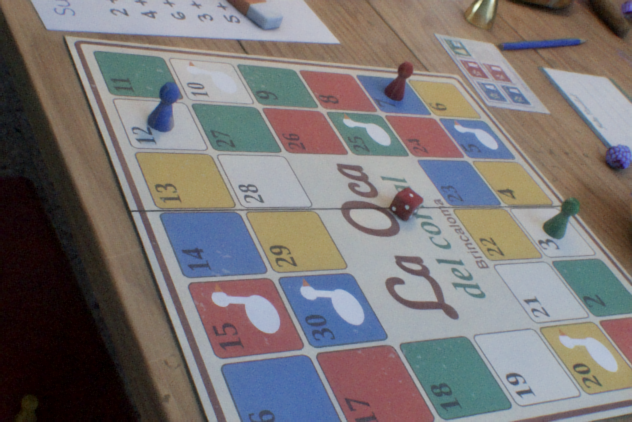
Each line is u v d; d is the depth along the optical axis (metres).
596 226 0.661
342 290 0.491
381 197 0.579
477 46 0.848
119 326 0.430
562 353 0.521
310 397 0.421
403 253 0.539
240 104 0.603
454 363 0.478
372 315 0.484
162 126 0.542
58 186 0.504
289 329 0.451
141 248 0.461
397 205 0.564
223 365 0.416
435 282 0.528
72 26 0.604
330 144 0.607
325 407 0.420
